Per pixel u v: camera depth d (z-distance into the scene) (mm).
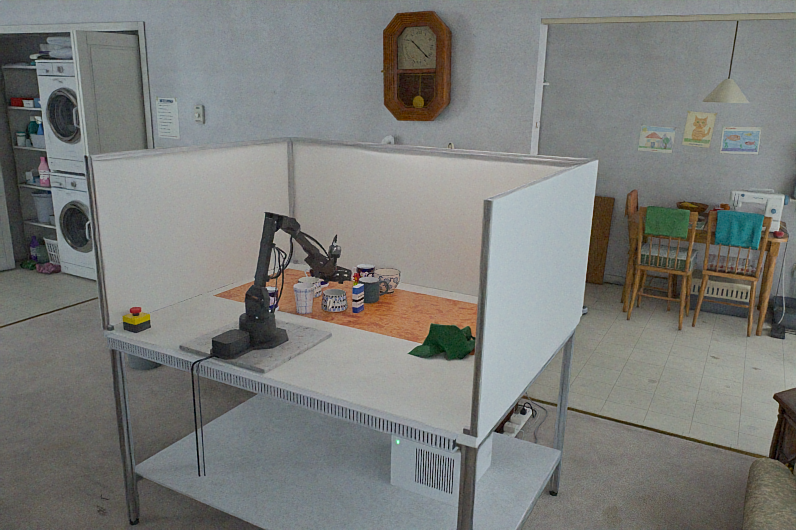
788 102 5044
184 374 3939
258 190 3012
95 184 2236
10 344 4311
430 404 1880
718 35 5166
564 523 2678
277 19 3909
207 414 3476
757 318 5182
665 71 5408
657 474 3038
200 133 4419
